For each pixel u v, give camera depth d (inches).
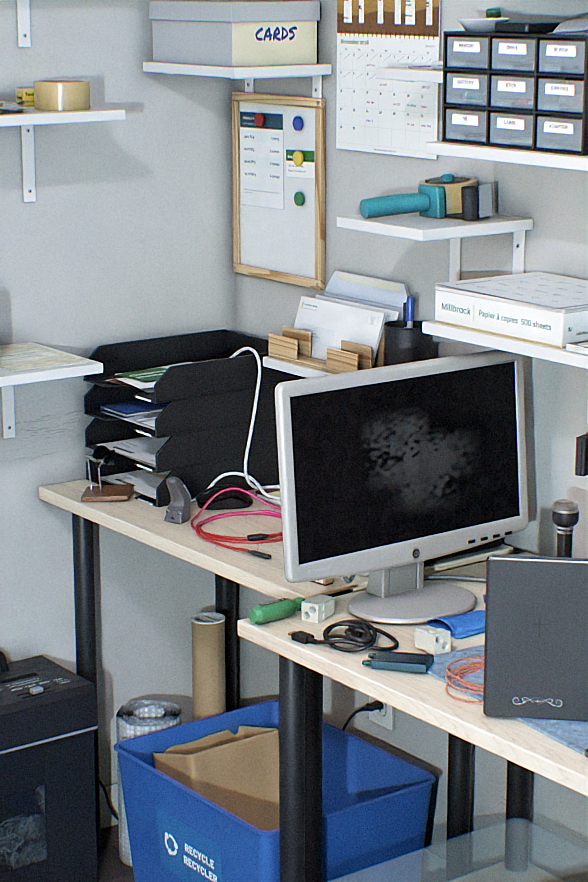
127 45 143.32
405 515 116.15
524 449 121.32
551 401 126.18
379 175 137.01
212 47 136.90
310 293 145.51
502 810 136.04
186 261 150.11
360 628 110.91
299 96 142.72
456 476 118.28
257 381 141.77
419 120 132.40
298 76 139.37
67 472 147.23
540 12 122.00
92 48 141.61
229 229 151.98
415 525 116.70
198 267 150.90
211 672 149.25
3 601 145.99
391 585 117.67
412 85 132.48
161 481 145.78
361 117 137.37
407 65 132.61
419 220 124.30
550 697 99.10
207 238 150.89
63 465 146.89
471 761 138.05
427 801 135.42
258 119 146.47
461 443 118.17
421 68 123.85
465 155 114.32
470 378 118.13
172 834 136.94
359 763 142.27
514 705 99.49
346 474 113.10
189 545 130.37
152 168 146.65
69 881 143.67
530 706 99.37
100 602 151.33
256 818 142.68
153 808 138.45
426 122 131.85
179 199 148.64
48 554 147.60
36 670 144.46
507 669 99.09
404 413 115.27
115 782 155.54
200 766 140.15
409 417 115.47
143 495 142.29
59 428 146.05
